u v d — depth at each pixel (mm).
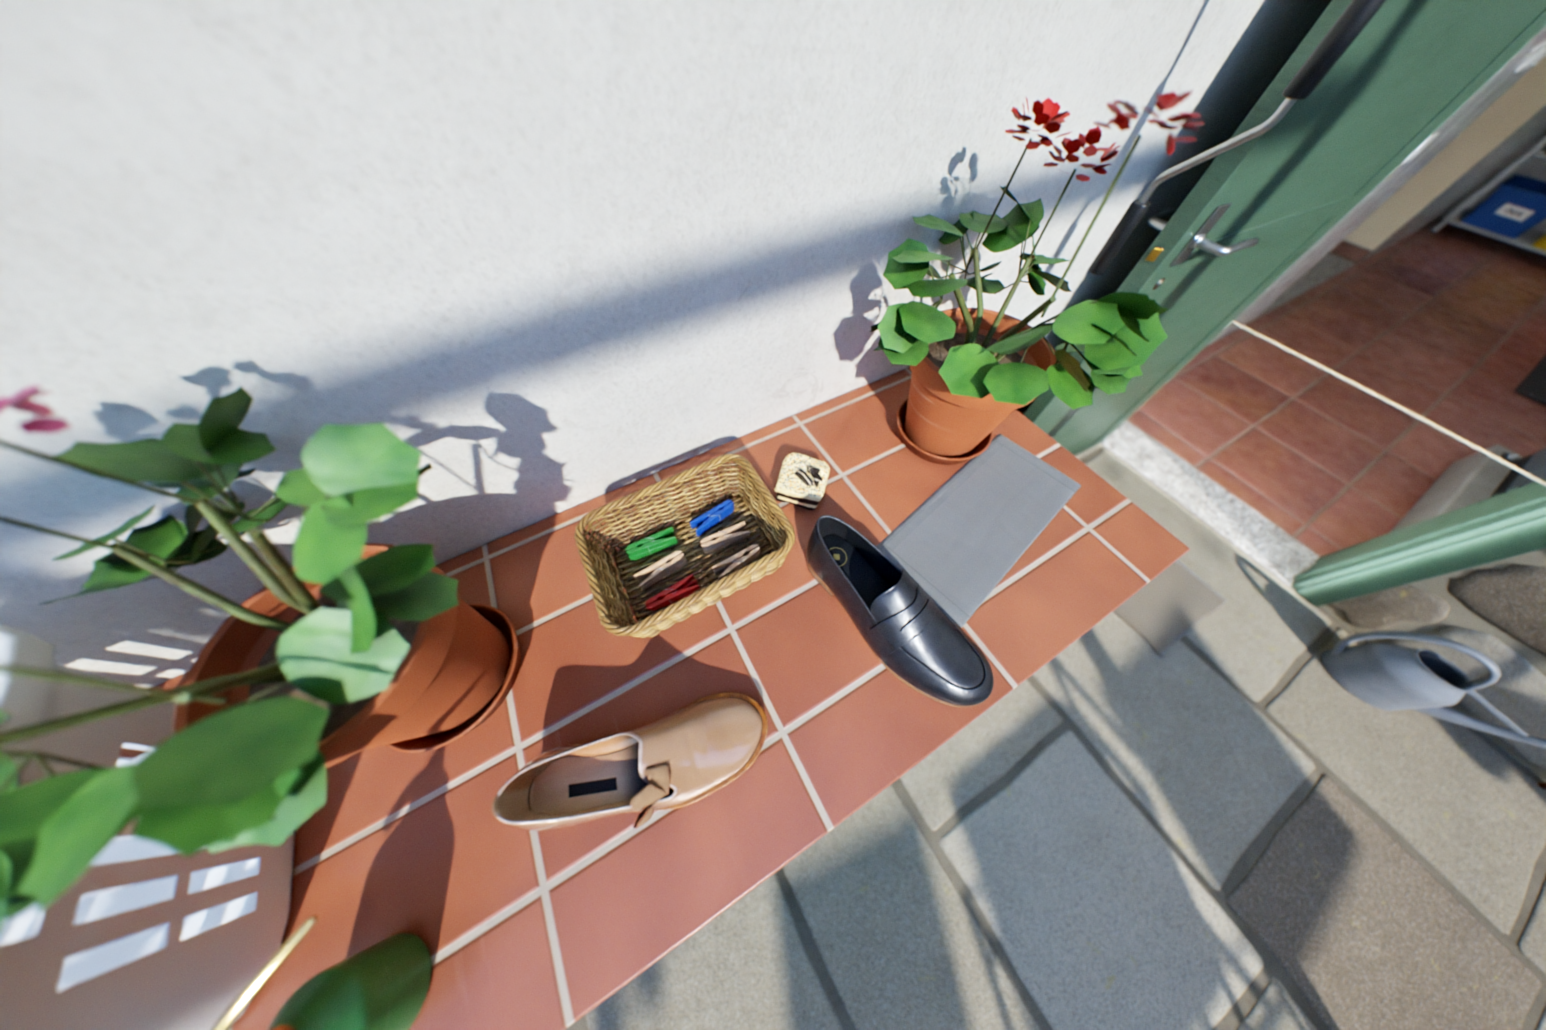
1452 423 1853
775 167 389
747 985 880
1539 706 1024
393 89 241
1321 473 1682
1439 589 1109
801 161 397
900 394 743
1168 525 1541
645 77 295
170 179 222
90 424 278
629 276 399
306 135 237
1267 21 562
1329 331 2266
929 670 436
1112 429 1659
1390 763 1099
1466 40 614
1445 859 981
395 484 254
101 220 220
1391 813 1036
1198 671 1244
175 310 261
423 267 313
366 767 420
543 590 532
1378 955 889
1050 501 607
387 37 225
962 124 453
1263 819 1035
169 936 273
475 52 246
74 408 268
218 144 222
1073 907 947
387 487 251
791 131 372
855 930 928
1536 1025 821
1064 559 555
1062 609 515
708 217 394
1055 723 1167
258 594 339
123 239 229
